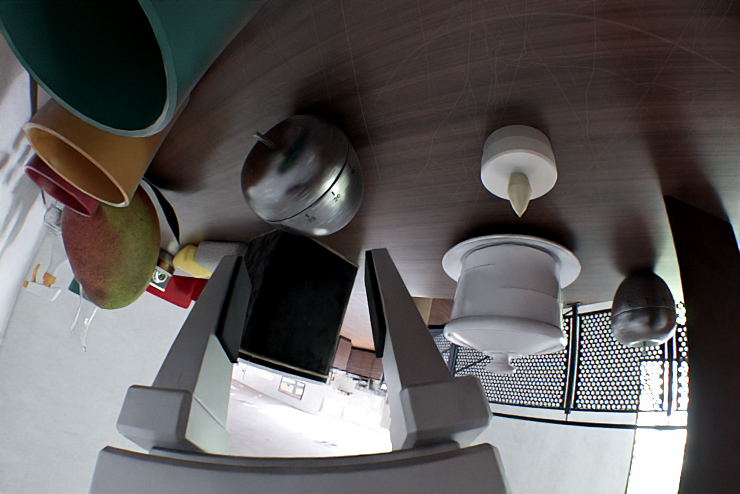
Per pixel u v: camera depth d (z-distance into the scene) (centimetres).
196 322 7.1
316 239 29.9
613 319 19.7
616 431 326.5
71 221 18.5
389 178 18.8
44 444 88.5
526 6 7.6
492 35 9.1
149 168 24.8
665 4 5.2
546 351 21.3
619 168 12.3
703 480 5.9
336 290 30.9
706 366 8.1
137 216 22.7
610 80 8.7
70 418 106.5
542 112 11.4
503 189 14.2
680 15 5.1
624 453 301.5
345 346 799.3
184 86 14.6
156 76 12.7
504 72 10.4
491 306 18.7
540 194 13.6
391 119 14.4
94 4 9.1
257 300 25.6
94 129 16.5
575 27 7.6
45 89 15.4
